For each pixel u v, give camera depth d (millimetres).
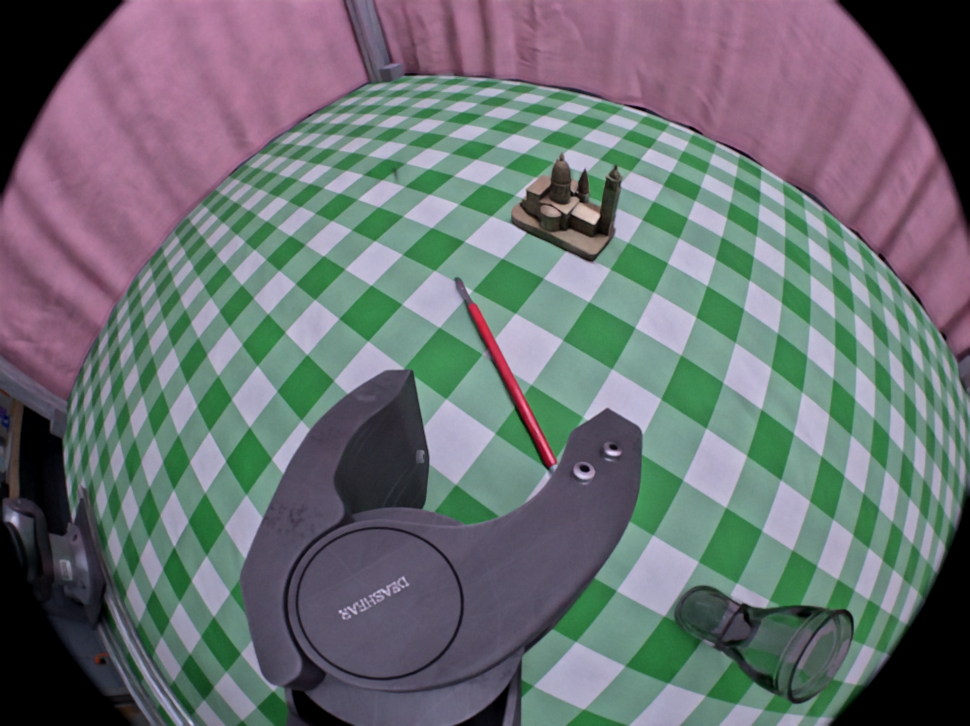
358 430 102
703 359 201
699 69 267
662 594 141
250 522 184
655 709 101
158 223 390
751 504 152
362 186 336
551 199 241
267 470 201
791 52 141
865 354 173
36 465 585
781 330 200
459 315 238
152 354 277
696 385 194
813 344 190
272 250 310
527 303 236
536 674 129
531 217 264
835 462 145
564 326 225
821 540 124
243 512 188
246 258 314
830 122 171
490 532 71
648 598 141
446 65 509
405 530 71
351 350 237
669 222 261
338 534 69
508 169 315
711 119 313
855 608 80
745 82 231
